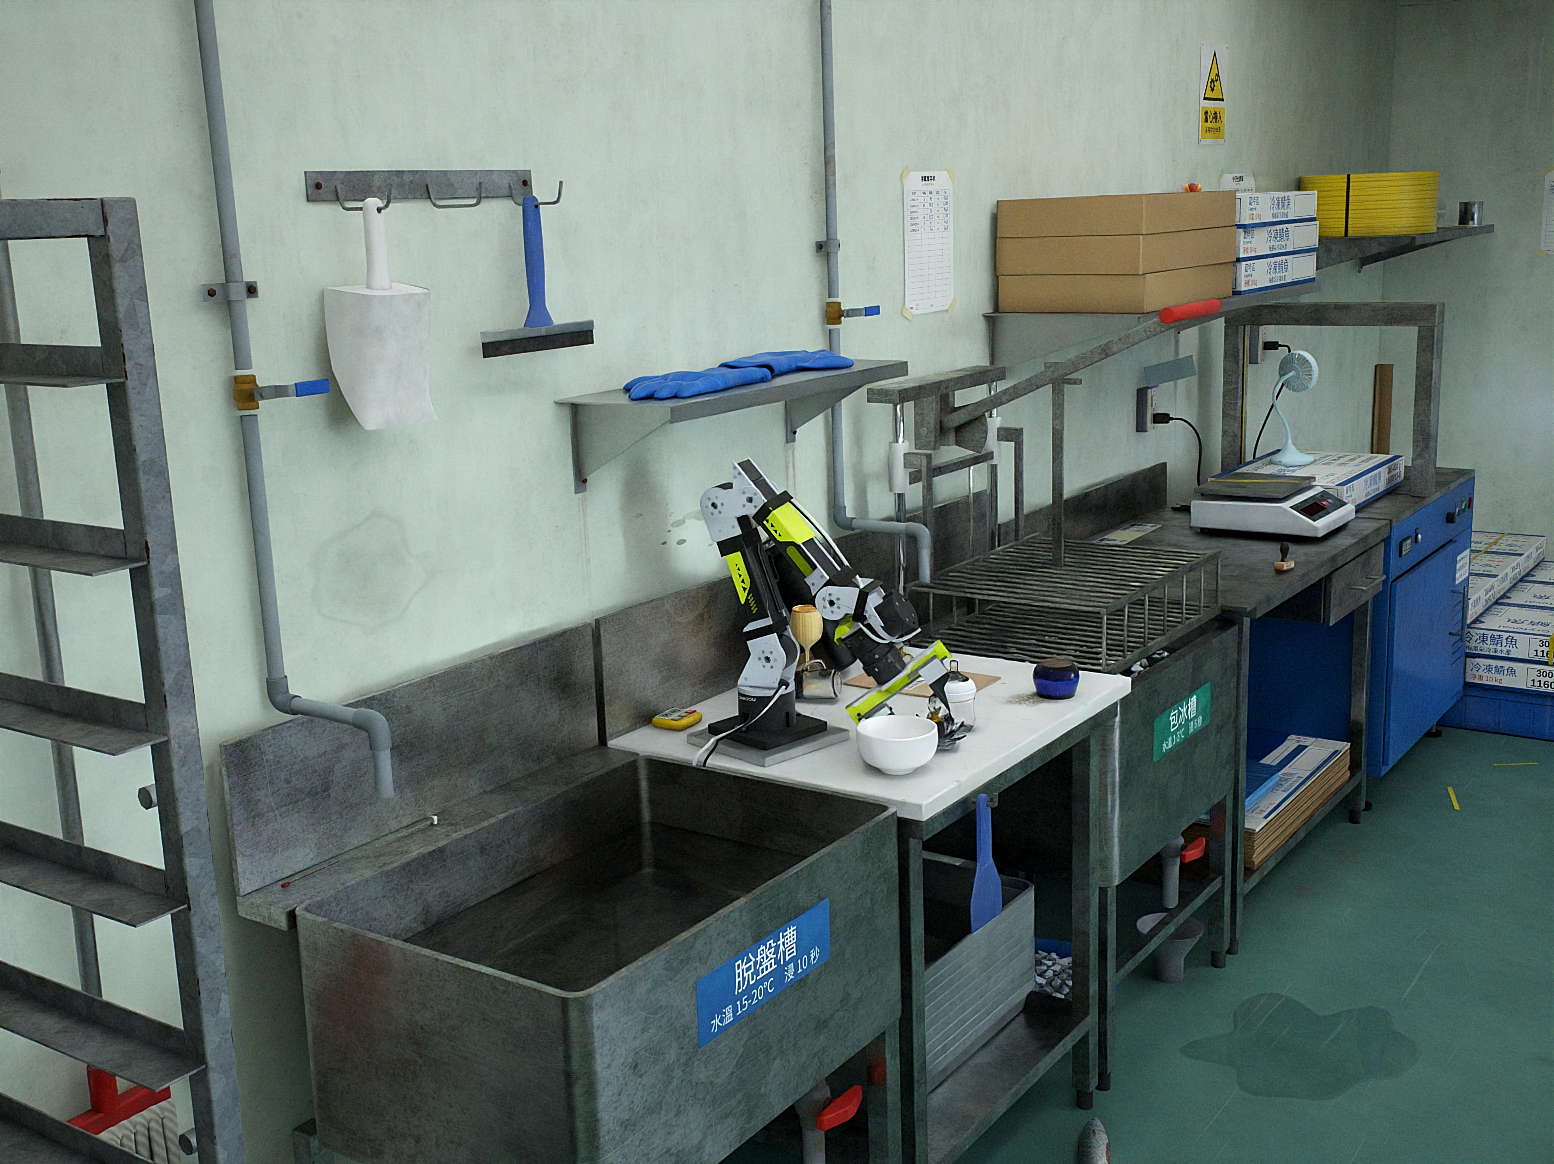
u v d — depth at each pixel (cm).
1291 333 567.7
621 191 282.0
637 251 286.8
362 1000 213.4
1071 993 349.0
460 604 260.4
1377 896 412.6
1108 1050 325.3
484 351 253.0
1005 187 392.5
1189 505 468.6
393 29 239.0
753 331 316.4
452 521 257.3
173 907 145.2
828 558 270.9
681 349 299.2
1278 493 422.5
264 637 227.8
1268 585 375.5
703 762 268.2
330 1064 219.9
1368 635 446.7
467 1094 205.3
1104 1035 324.7
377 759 219.5
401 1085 212.3
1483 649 525.2
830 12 320.8
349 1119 219.9
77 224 131.4
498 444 263.8
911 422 367.6
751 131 310.0
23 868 155.4
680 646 297.0
